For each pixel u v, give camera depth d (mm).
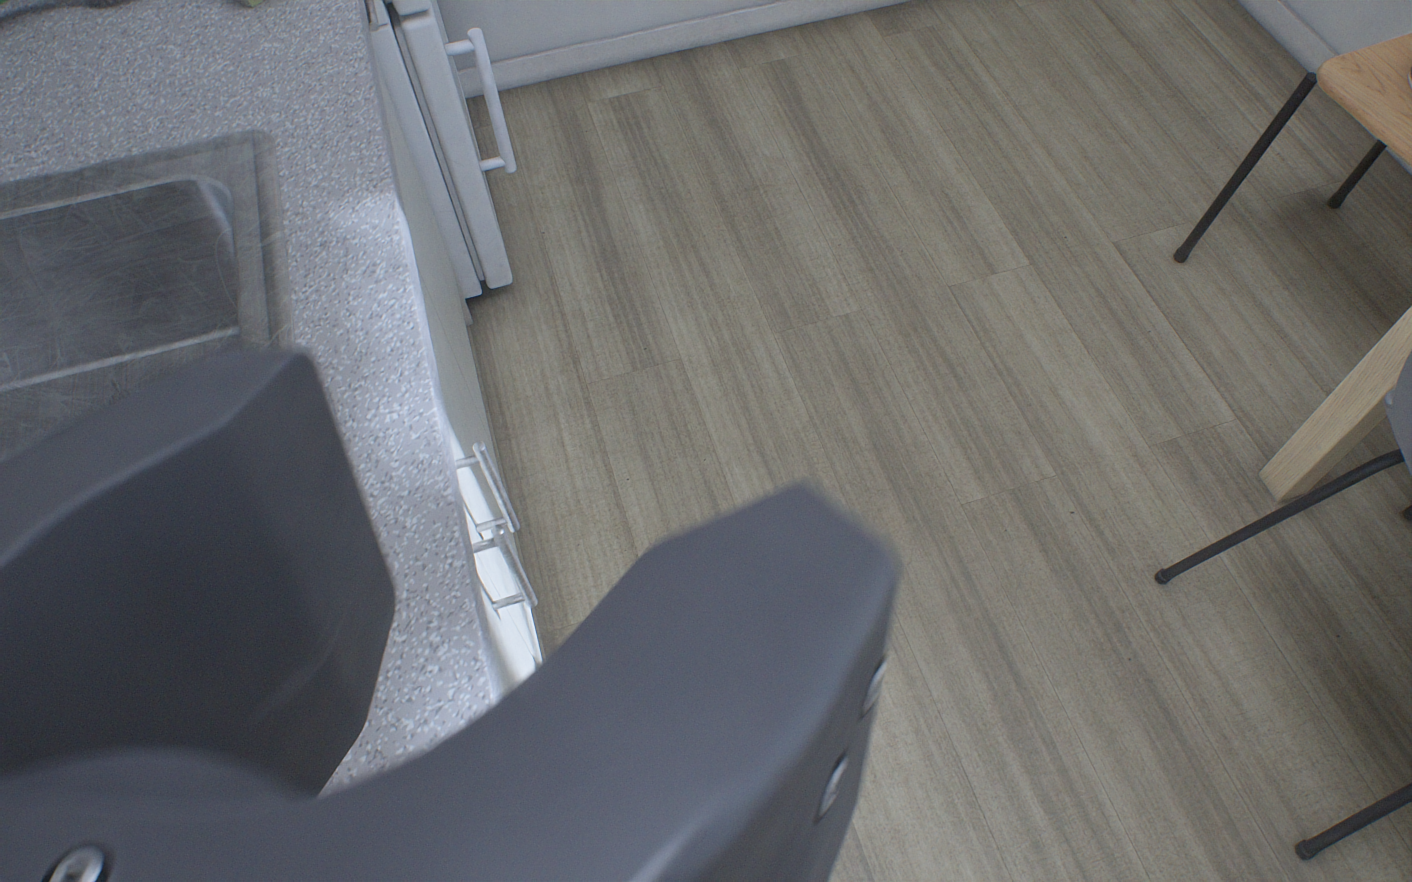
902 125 2145
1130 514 1631
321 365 686
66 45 883
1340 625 1521
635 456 1707
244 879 74
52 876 74
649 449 1714
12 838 77
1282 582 1561
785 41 2307
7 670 101
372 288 723
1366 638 1509
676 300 1891
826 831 121
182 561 123
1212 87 2198
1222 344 1815
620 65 2270
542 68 2215
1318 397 1748
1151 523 1621
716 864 79
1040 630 1526
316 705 156
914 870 1346
